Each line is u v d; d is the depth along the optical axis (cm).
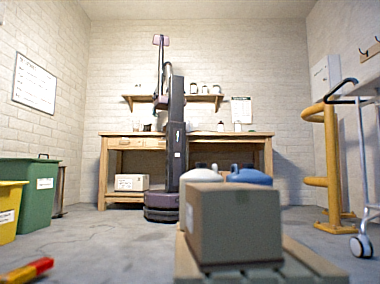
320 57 296.6
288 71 327.6
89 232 167.2
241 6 314.8
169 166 209.0
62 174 220.7
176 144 213.5
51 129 253.7
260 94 324.9
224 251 78.7
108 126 326.6
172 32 340.7
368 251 117.2
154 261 115.8
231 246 79.2
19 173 162.6
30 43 219.8
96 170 319.4
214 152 317.5
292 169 310.8
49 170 181.3
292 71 327.4
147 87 331.6
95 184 317.1
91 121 328.2
